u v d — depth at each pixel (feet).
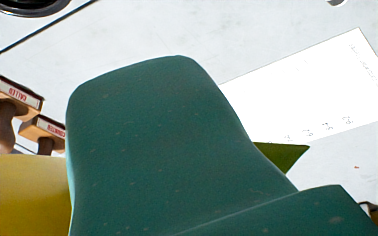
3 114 1.555
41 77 1.565
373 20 1.300
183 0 1.262
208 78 0.166
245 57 1.447
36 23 1.354
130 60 1.477
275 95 1.595
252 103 1.638
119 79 0.177
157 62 0.184
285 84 1.542
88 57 1.472
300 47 1.401
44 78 1.569
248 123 1.746
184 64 0.177
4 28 1.375
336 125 1.737
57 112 1.739
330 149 1.899
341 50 1.397
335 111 1.662
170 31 1.363
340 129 1.759
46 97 1.661
